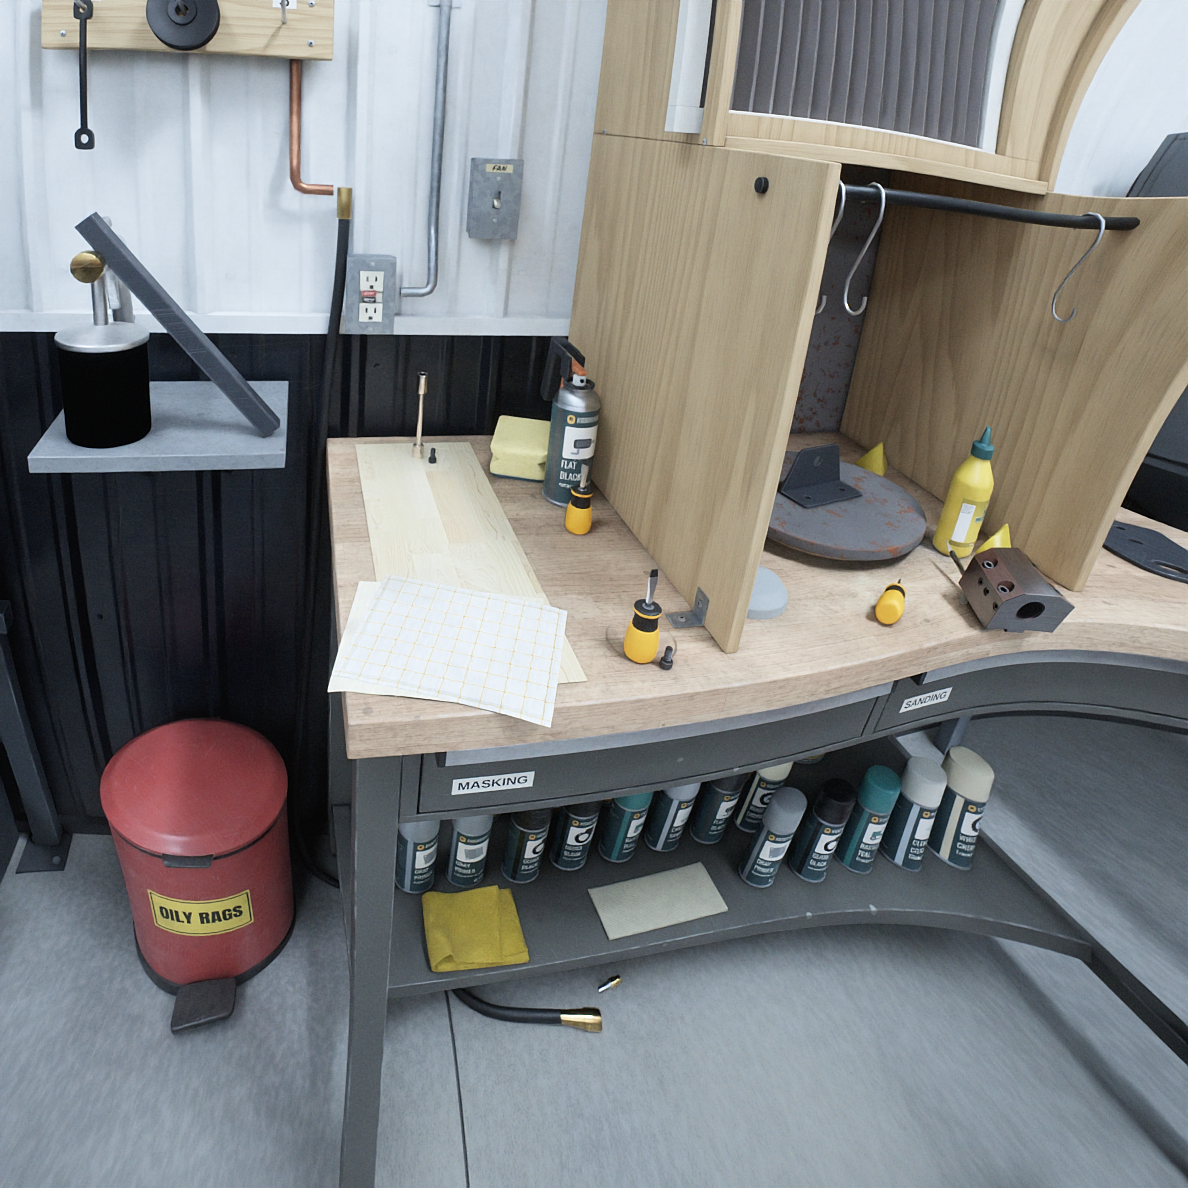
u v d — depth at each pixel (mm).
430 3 1063
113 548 1236
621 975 1190
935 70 868
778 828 1122
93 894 1272
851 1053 1162
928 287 1152
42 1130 1050
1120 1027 1313
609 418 1068
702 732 746
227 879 1057
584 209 1166
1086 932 1229
